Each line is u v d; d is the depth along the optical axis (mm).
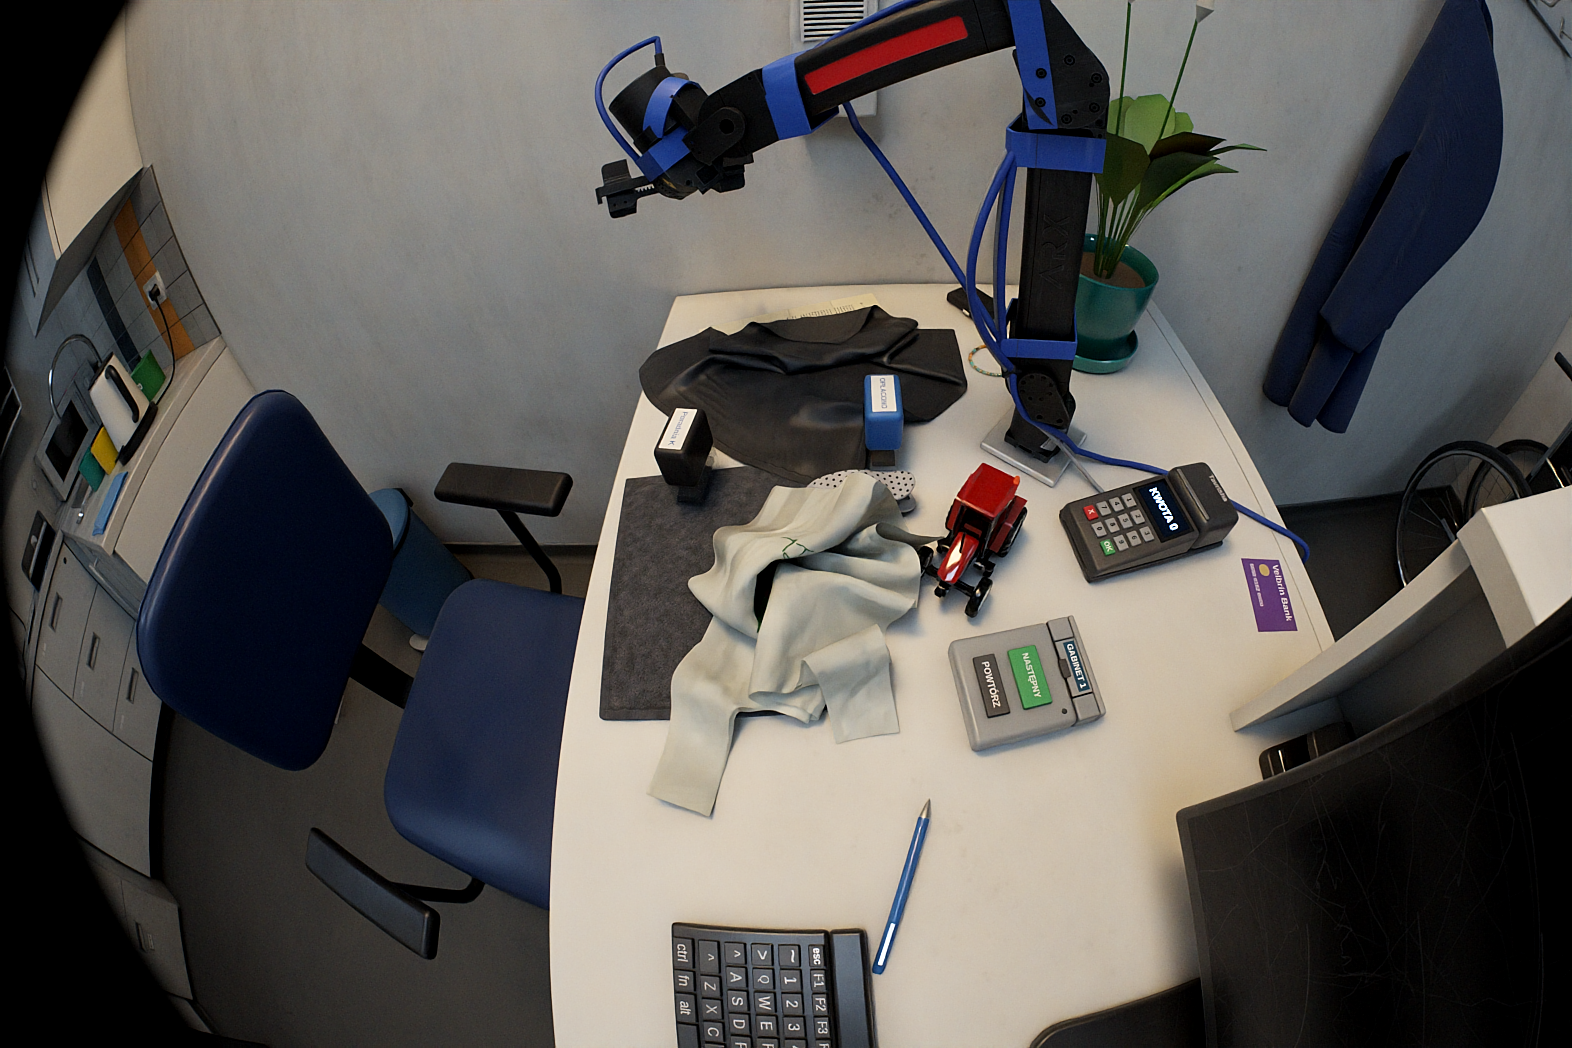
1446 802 91
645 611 462
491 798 538
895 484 524
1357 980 94
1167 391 675
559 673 667
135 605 492
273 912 445
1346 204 647
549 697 642
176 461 460
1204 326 896
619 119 380
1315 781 160
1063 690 407
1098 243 612
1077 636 436
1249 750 385
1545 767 56
